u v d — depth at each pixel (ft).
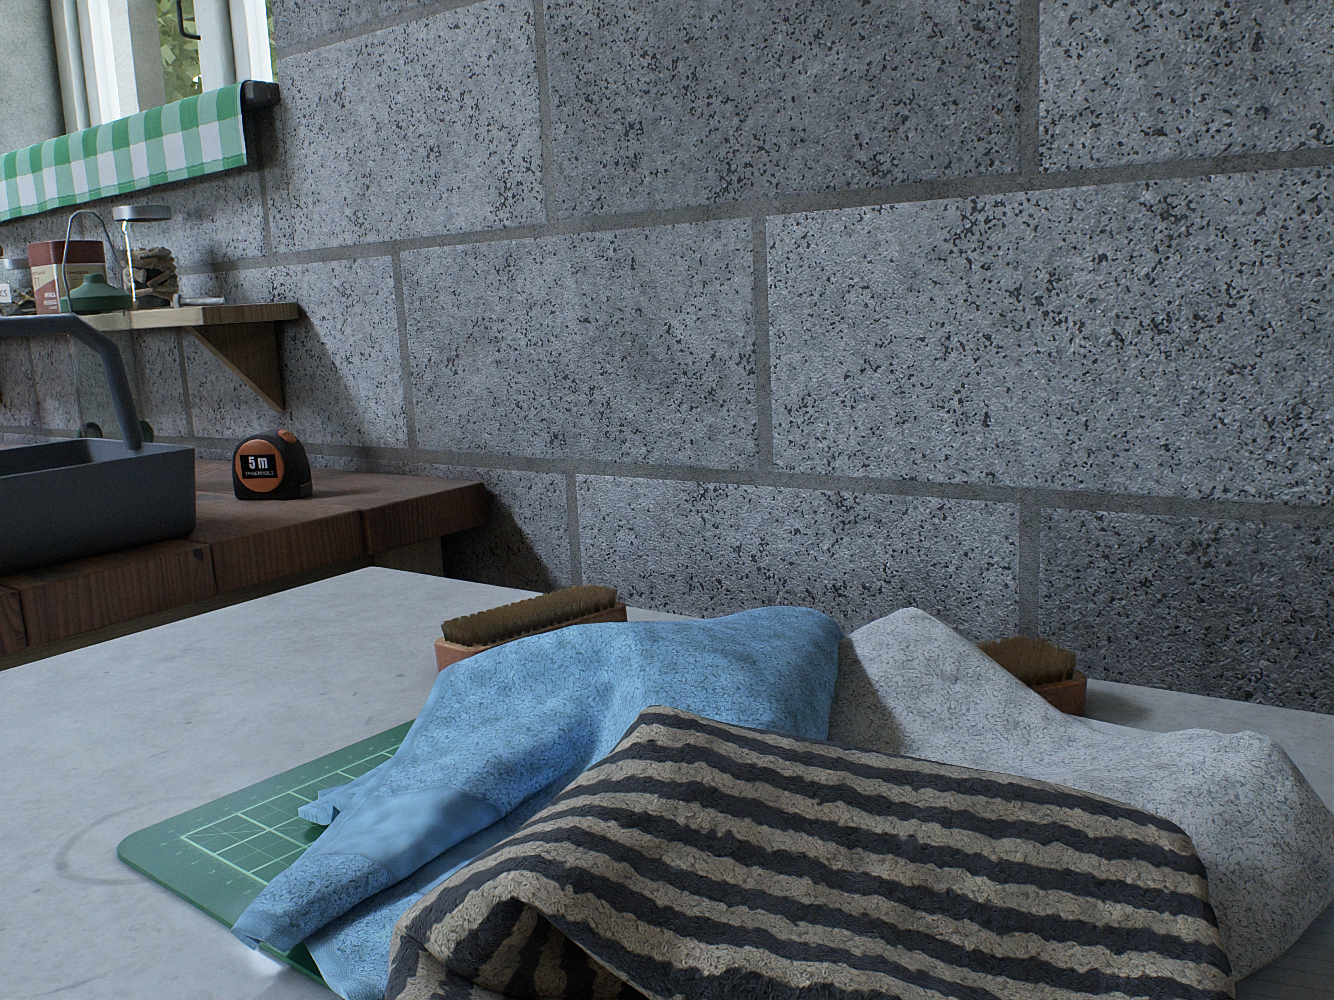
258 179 4.193
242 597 3.208
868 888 0.935
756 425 3.065
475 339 3.648
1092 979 0.879
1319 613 2.305
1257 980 1.047
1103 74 2.365
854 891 0.929
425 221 3.688
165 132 4.282
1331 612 2.290
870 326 2.806
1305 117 2.155
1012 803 1.035
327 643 2.316
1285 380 2.267
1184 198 2.319
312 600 2.671
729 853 0.940
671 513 3.294
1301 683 2.349
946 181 2.623
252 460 3.535
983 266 2.605
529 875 0.847
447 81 3.515
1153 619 2.516
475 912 0.846
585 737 1.431
